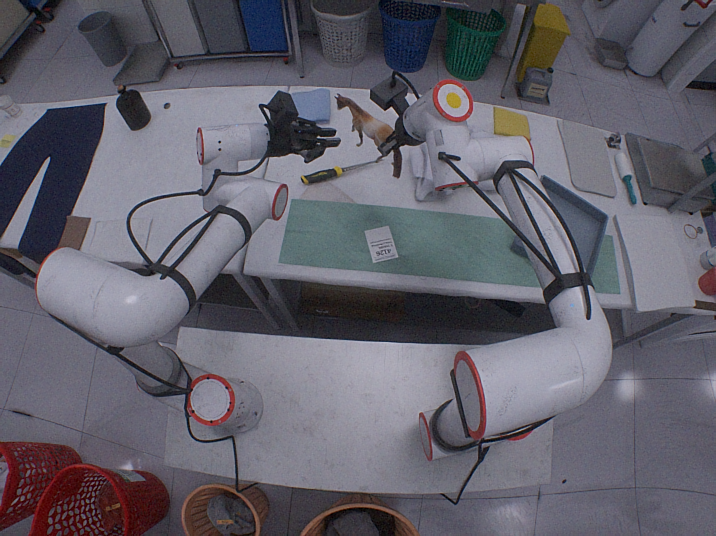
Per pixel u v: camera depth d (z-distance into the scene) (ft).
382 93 2.506
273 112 2.474
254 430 3.276
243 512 4.594
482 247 3.912
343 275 3.827
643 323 6.362
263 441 3.241
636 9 8.408
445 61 8.605
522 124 4.492
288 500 5.446
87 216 4.134
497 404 1.401
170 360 2.686
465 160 2.156
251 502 4.270
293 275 3.836
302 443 3.237
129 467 5.541
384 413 3.331
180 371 2.760
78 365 6.183
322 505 5.420
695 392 5.802
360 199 4.132
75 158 4.460
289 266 3.865
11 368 6.113
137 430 5.796
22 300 6.653
